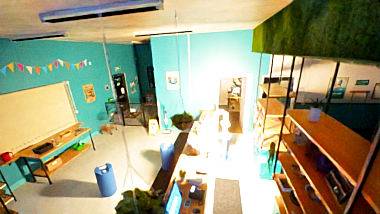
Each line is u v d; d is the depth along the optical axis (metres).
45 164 3.988
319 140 1.508
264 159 3.711
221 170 4.124
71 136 4.602
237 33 4.740
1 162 3.554
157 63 5.571
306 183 1.970
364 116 4.756
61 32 3.192
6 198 3.394
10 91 3.735
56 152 4.058
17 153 3.886
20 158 3.957
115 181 3.580
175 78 5.606
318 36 1.398
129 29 3.499
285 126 3.564
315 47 1.425
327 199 1.348
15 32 3.023
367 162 0.918
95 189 3.726
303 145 2.067
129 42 7.162
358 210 1.234
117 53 7.526
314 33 1.492
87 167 4.490
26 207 3.331
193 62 5.298
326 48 1.279
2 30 2.703
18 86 3.886
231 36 4.801
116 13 1.738
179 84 5.657
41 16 1.925
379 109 4.607
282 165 2.295
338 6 1.153
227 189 3.534
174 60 5.410
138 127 6.816
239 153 4.759
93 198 3.489
